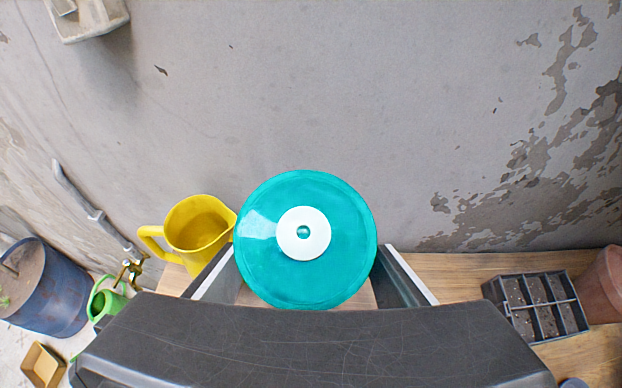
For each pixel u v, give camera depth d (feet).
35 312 2.452
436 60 0.572
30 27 0.600
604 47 0.354
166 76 0.744
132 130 0.956
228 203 1.259
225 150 0.971
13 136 1.132
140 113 0.879
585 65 0.417
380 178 0.958
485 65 0.539
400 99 0.687
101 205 1.586
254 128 0.866
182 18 0.592
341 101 0.732
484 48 0.506
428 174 0.896
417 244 1.318
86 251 2.892
